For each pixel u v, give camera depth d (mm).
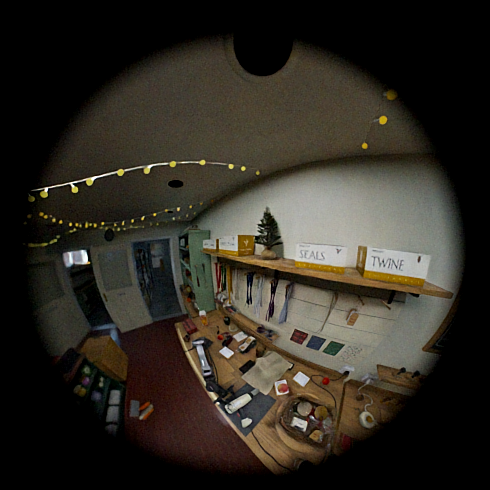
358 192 205
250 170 557
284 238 598
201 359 349
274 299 665
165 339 1176
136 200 553
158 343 999
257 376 397
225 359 578
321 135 136
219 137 243
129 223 1106
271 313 596
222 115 123
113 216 555
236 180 702
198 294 1288
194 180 614
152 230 1579
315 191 394
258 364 507
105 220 501
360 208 222
